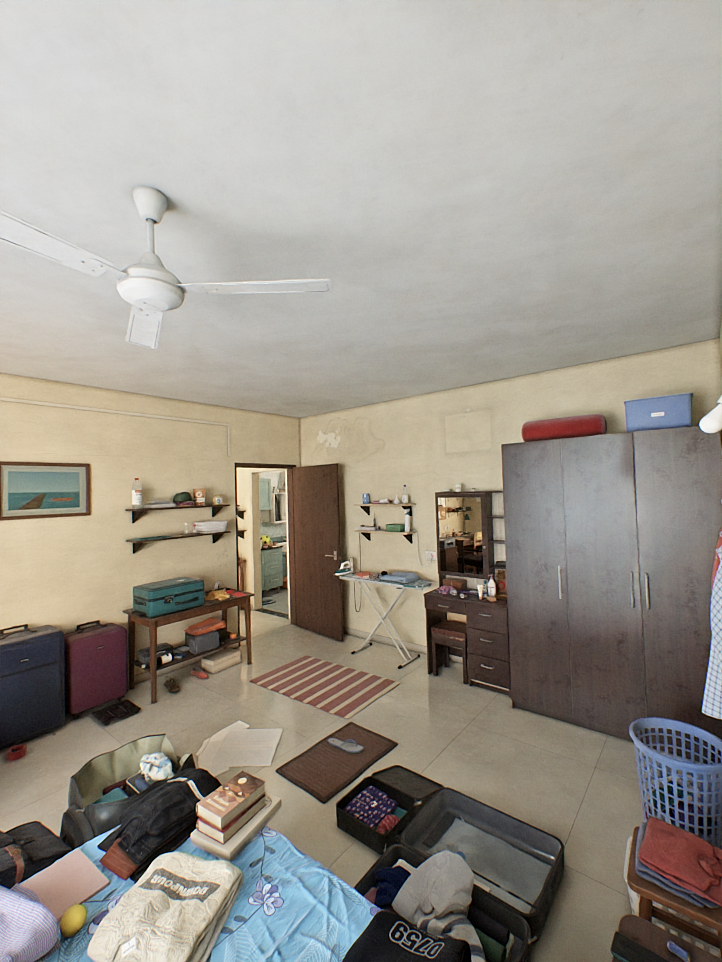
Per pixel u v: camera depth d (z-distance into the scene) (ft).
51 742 10.118
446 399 14.390
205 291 4.715
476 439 13.707
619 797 7.806
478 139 4.035
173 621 12.433
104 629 11.827
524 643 10.788
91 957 3.783
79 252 3.905
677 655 8.819
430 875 5.700
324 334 8.943
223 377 12.010
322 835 7.147
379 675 13.225
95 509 12.512
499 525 13.120
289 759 9.204
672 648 8.872
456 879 5.432
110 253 5.738
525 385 12.736
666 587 8.941
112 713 11.228
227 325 8.310
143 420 13.691
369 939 3.593
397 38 3.108
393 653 14.959
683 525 8.767
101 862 4.751
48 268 6.065
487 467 13.470
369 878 5.989
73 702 10.993
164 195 4.647
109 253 5.737
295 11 2.914
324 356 10.406
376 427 16.258
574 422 10.653
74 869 4.700
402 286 6.923
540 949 5.294
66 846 6.201
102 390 12.793
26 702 10.136
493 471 13.346
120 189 4.550
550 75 3.424
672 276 6.859
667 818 6.357
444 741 9.688
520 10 2.949
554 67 3.360
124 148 4.016
